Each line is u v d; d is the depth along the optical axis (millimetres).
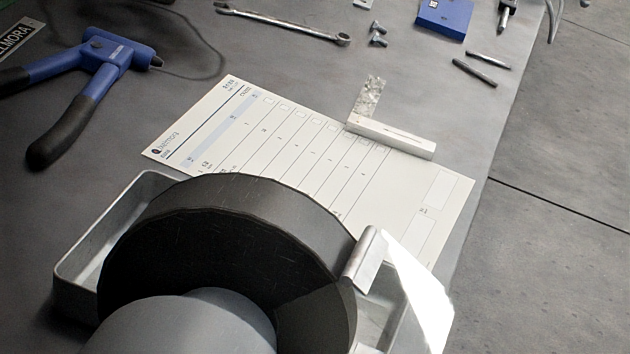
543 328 2595
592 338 2624
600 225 3057
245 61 1345
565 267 2833
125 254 717
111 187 1065
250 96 1280
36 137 1091
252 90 1292
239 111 1246
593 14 4340
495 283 2680
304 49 1418
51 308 911
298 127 1259
